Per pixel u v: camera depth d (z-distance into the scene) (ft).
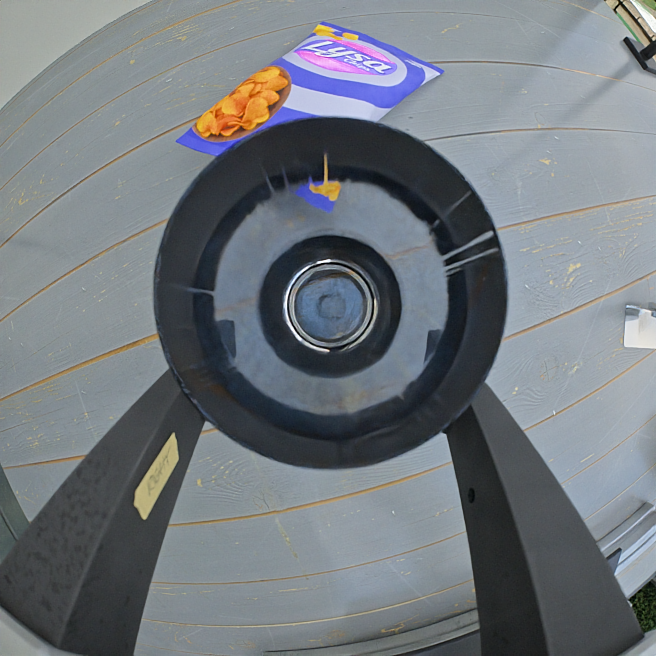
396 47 0.627
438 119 0.640
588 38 0.593
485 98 0.633
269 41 0.629
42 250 0.668
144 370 0.681
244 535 0.703
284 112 0.482
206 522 0.702
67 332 0.680
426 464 0.686
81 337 0.680
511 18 0.604
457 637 0.579
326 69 0.500
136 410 0.212
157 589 0.725
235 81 0.639
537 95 0.627
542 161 0.641
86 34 0.601
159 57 0.632
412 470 0.687
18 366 0.689
